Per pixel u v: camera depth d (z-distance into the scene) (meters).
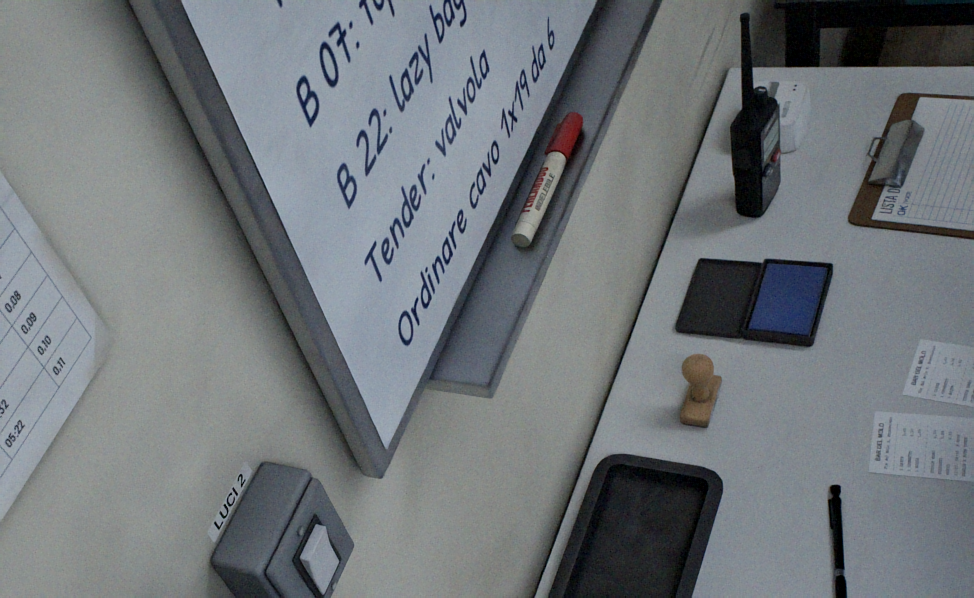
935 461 1.092
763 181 1.304
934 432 1.111
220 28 0.537
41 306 0.481
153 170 0.545
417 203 0.745
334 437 0.744
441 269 0.794
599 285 1.192
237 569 0.628
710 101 1.482
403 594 0.881
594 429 1.261
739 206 1.343
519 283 0.835
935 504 1.068
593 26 0.986
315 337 0.661
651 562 1.127
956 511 1.057
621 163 1.190
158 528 0.594
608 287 1.221
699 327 1.278
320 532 0.647
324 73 0.622
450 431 0.910
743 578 1.088
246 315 0.633
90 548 0.549
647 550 1.136
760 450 1.163
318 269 0.650
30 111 0.471
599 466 1.193
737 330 1.258
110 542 0.561
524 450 1.071
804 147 1.390
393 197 0.715
